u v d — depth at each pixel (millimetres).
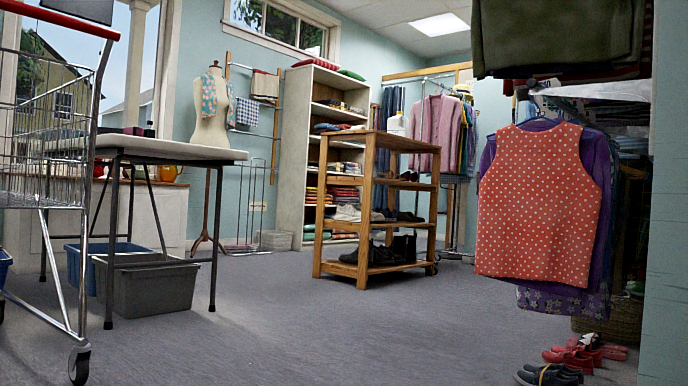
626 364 1580
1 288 1642
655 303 1000
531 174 1271
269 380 1290
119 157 1625
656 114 1015
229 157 1856
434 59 6312
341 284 2750
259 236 4084
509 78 1487
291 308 2111
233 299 2206
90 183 1207
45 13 1003
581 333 1948
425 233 6281
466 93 4254
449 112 3472
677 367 964
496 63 1406
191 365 1357
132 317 1768
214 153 1799
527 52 1344
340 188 4547
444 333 1859
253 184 4168
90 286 2046
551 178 1232
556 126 1229
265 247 4031
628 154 2369
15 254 2409
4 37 2631
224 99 3457
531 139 1274
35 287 2140
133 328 1658
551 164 1234
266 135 4257
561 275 1222
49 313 1752
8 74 2660
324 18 4754
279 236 4320
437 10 4702
